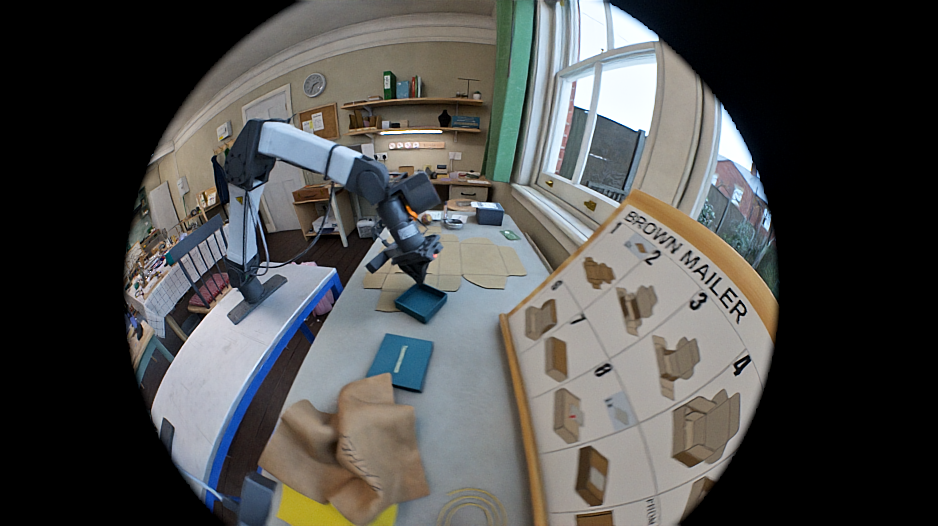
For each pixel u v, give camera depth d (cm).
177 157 119.7
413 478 19.8
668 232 16.3
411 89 156.6
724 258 9.4
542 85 73.1
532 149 98.1
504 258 62.4
